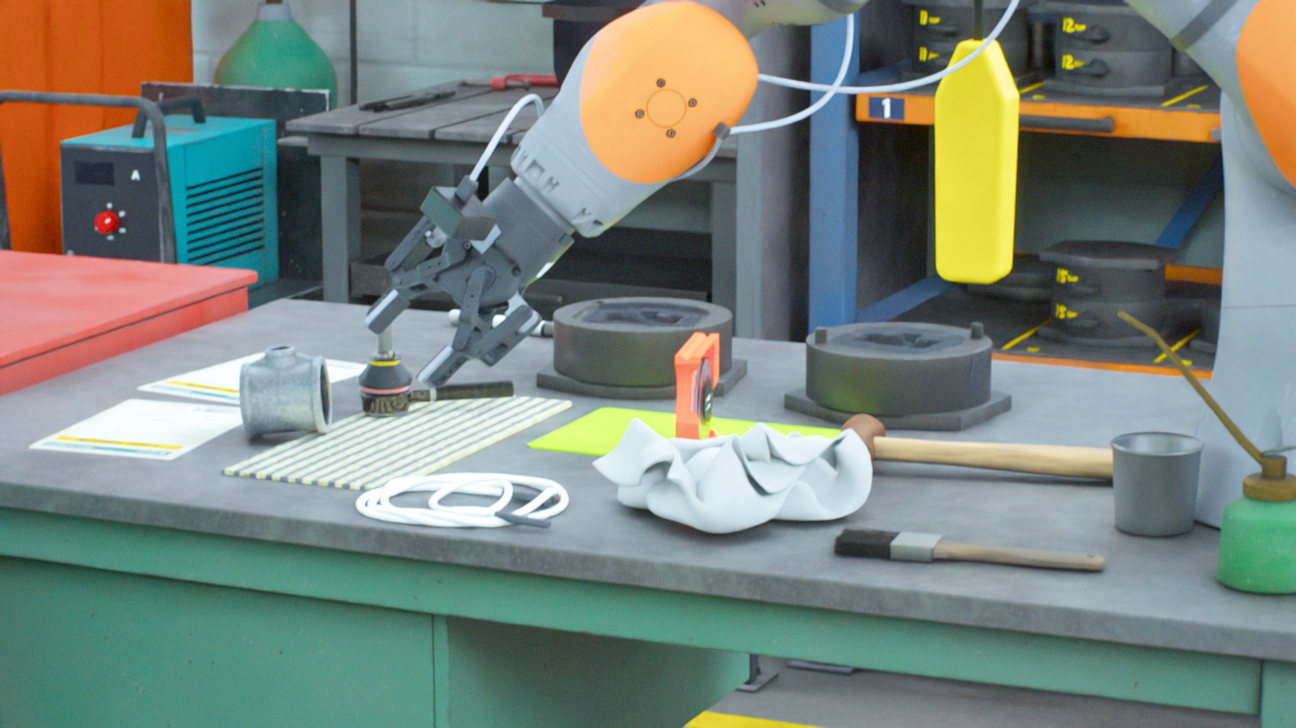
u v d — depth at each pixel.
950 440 3.012
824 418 3.092
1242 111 2.618
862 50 5.349
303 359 3.001
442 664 2.808
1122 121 4.814
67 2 5.861
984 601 2.494
